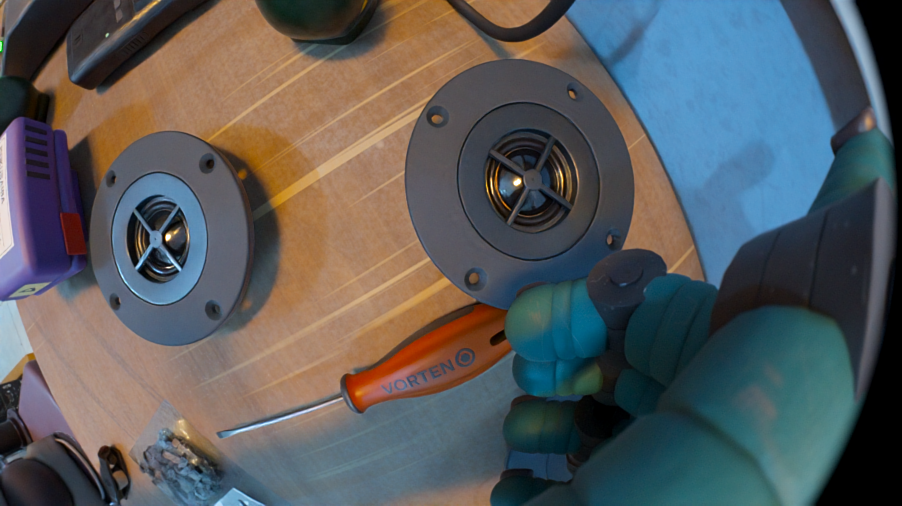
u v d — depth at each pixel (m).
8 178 0.120
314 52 0.158
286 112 0.159
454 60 0.148
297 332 0.153
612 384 0.050
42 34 0.172
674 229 0.127
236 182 0.134
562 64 0.140
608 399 0.052
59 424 0.328
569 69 0.139
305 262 0.154
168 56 0.172
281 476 0.151
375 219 0.150
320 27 0.127
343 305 0.151
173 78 0.170
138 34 0.155
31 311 0.186
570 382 0.055
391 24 0.153
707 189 0.112
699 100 0.095
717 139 0.093
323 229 0.153
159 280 0.145
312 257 0.154
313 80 0.157
